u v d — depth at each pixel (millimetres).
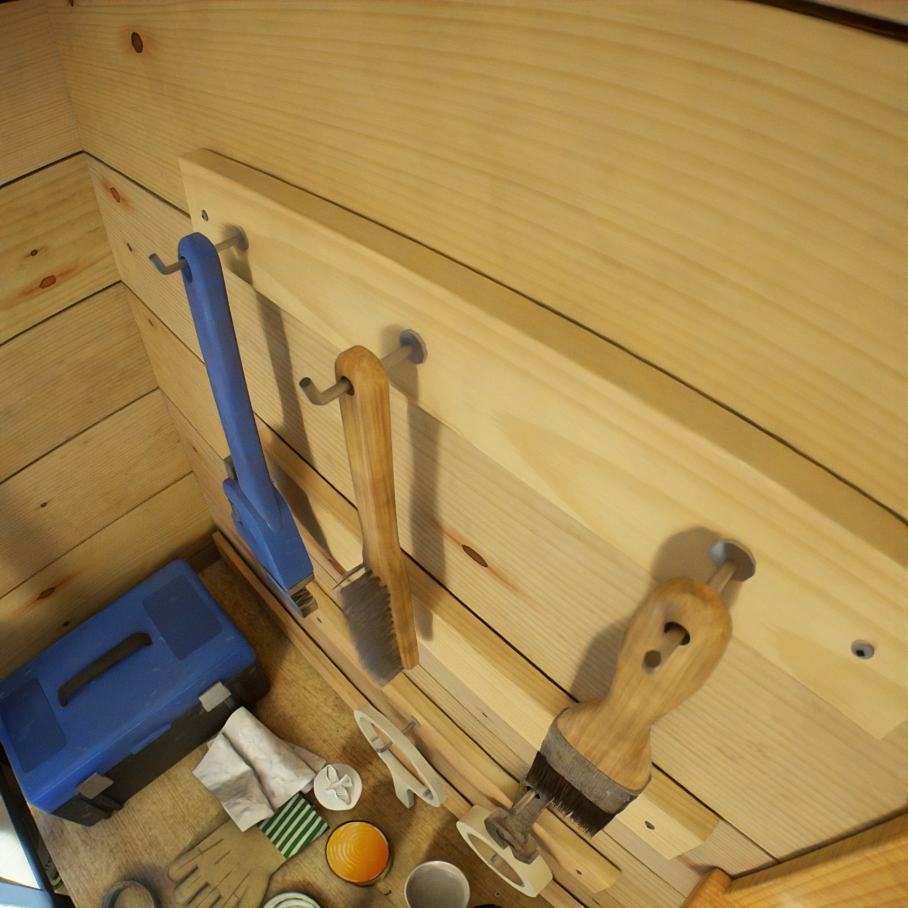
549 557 308
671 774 332
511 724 418
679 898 435
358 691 884
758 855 307
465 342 232
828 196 128
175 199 439
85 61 454
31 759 663
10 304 621
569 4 147
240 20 257
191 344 602
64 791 668
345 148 255
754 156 137
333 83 237
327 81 239
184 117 356
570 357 198
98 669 751
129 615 833
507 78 177
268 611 1025
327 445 453
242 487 442
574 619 321
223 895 698
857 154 117
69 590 904
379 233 256
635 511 210
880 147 112
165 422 900
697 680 174
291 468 498
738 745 269
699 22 126
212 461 816
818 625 171
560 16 151
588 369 194
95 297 709
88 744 691
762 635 192
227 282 440
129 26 351
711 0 120
